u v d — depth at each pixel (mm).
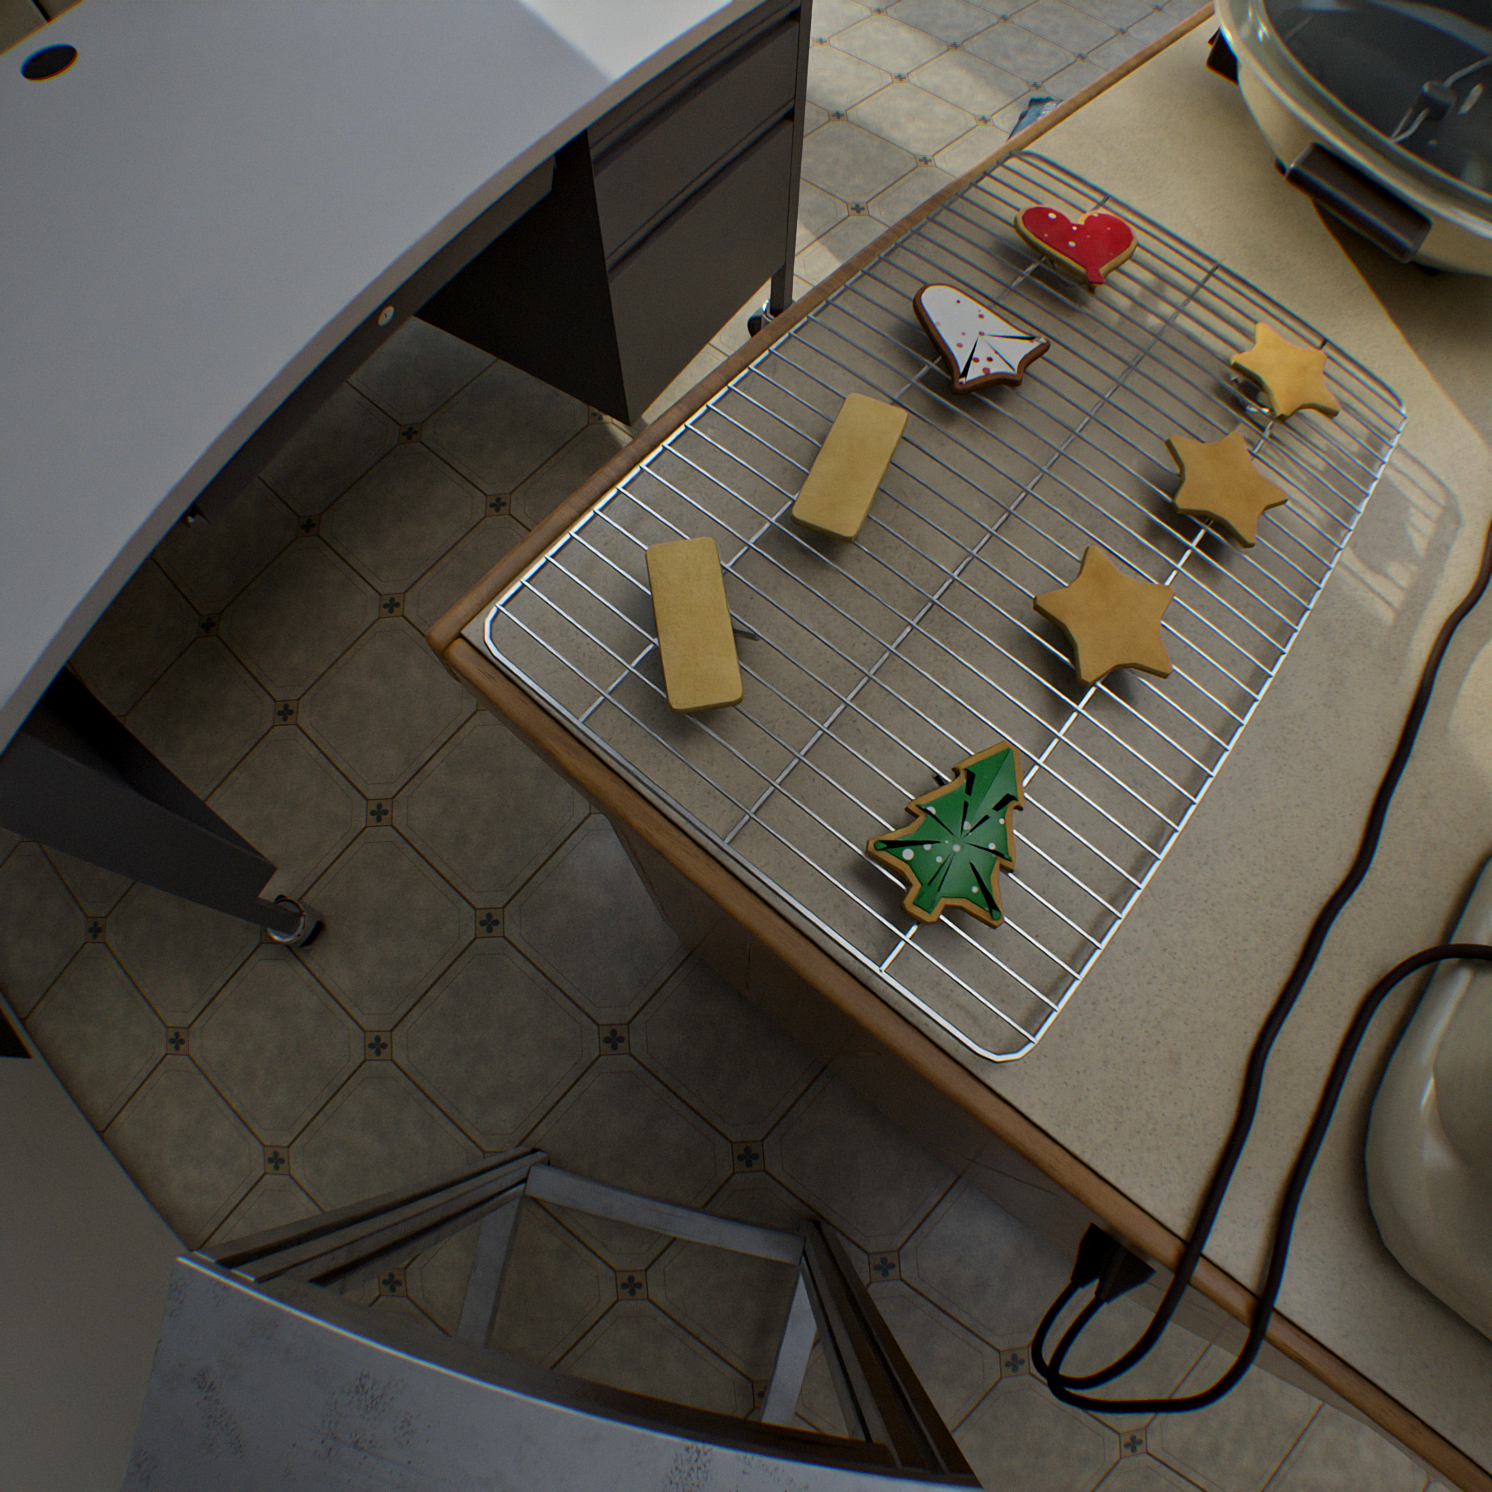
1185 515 405
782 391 418
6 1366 644
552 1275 1097
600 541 391
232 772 1292
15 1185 840
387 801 1287
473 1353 401
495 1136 1152
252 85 763
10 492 601
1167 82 521
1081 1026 334
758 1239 999
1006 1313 1094
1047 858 335
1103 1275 422
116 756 1067
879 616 383
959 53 1883
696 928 872
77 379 636
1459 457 428
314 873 1251
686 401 415
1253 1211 312
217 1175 1109
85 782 673
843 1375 573
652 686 351
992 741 368
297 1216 1100
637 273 1016
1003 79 1853
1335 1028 334
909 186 1704
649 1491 349
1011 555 394
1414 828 361
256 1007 1188
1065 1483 1013
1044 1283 1107
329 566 1402
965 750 347
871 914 328
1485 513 417
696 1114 1171
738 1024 1209
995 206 465
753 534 394
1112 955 343
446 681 1346
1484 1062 280
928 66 1856
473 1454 351
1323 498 413
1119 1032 334
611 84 750
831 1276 802
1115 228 430
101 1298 811
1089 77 1880
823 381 421
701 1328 1082
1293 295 458
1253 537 375
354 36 787
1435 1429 280
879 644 379
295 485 1449
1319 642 387
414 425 1488
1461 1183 282
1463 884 354
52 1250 808
